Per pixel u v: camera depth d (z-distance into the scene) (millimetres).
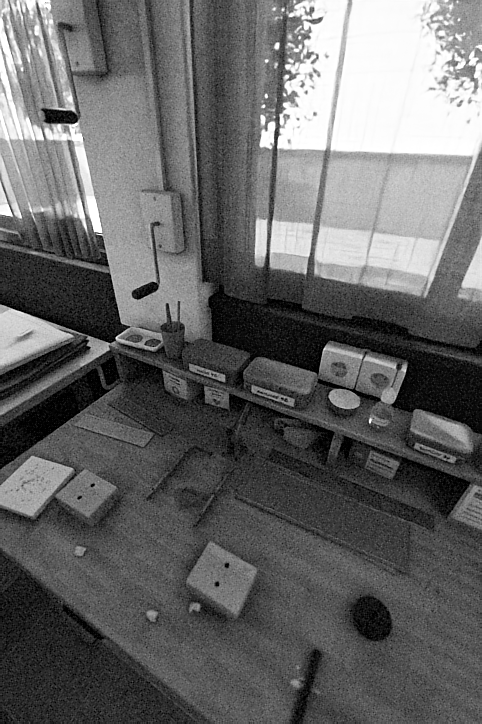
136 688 1005
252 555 560
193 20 520
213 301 823
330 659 449
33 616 1148
